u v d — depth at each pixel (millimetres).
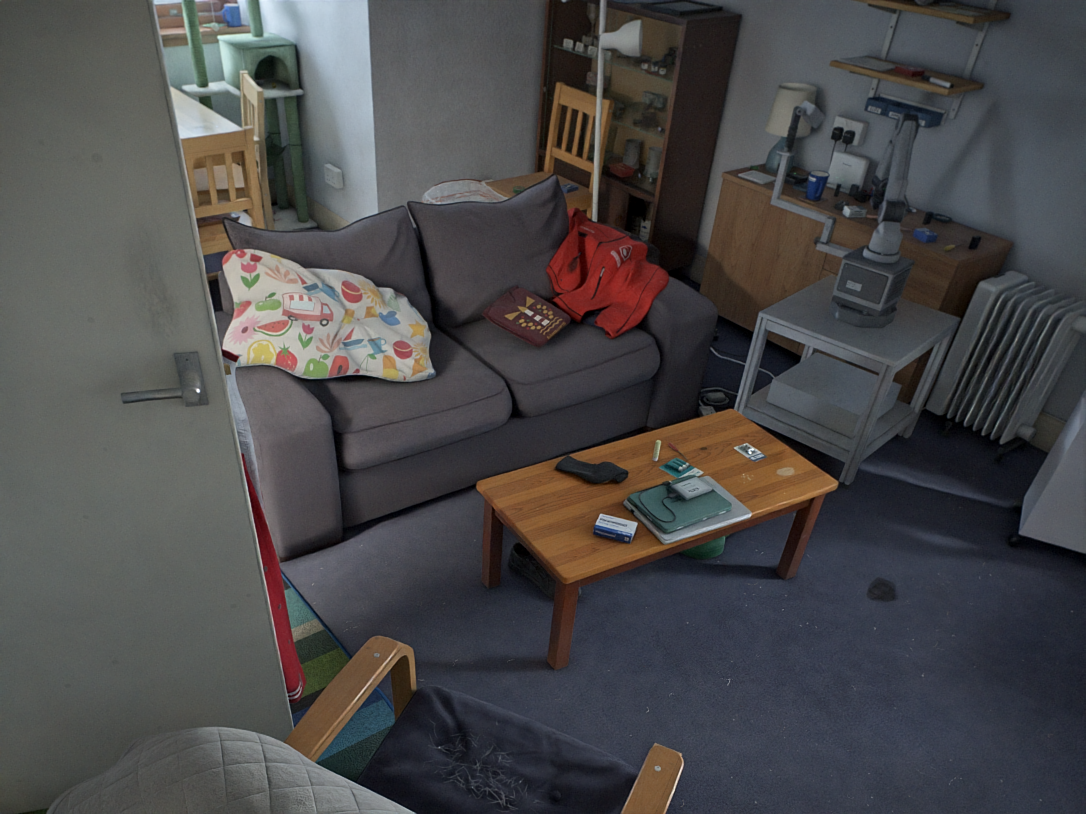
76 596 1755
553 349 3171
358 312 2868
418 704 1978
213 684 2021
